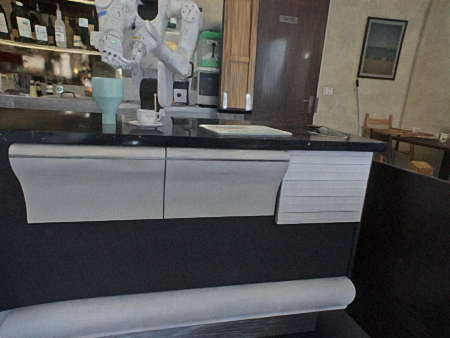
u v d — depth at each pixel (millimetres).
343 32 3334
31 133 807
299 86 3311
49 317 952
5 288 955
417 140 2749
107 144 857
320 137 1093
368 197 1285
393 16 3422
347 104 3558
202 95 2710
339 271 1248
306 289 1166
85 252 984
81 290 1012
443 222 992
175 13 1573
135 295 1055
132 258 1026
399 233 1144
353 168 1111
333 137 1117
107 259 1007
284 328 1379
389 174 1183
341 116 3578
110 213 960
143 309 1013
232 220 1079
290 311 1197
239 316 1143
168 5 1550
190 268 1087
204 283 1115
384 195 1207
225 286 1138
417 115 3551
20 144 809
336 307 1250
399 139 2819
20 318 945
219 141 930
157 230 1023
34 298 983
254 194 1055
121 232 995
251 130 1107
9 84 2725
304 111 3396
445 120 3229
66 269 983
